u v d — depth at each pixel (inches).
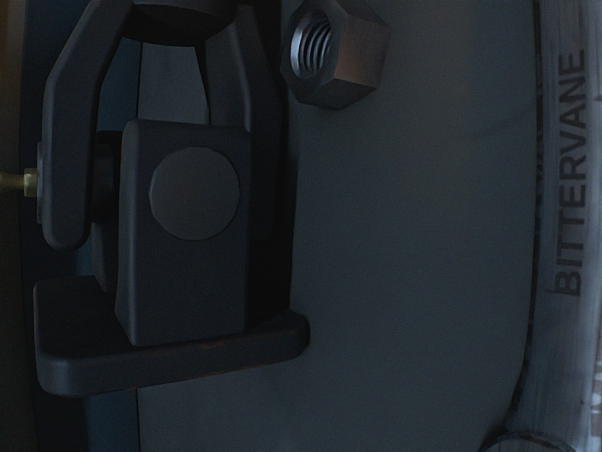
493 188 3.64
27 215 13.17
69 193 4.72
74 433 15.00
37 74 12.62
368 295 5.03
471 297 3.86
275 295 6.82
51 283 6.50
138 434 16.50
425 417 4.31
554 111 2.90
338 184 5.45
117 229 6.70
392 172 4.67
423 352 4.34
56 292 6.10
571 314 2.83
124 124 14.49
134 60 14.27
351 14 4.26
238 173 4.99
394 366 4.69
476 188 3.79
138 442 16.54
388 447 4.76
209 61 6.28
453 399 4.01
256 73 5.78
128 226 4.42
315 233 5.88
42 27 12.43
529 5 3.24
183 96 10.44
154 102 12.81
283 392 6.70
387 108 4.69
